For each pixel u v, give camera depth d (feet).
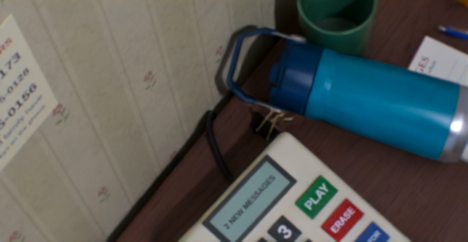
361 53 3.128
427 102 2.878
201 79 3.077
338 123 2.975
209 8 2.814
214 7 2.841
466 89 2.927
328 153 3.132
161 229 3.065
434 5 3.328
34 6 2.022
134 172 3.037
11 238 2.548
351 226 2.815
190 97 3.084
